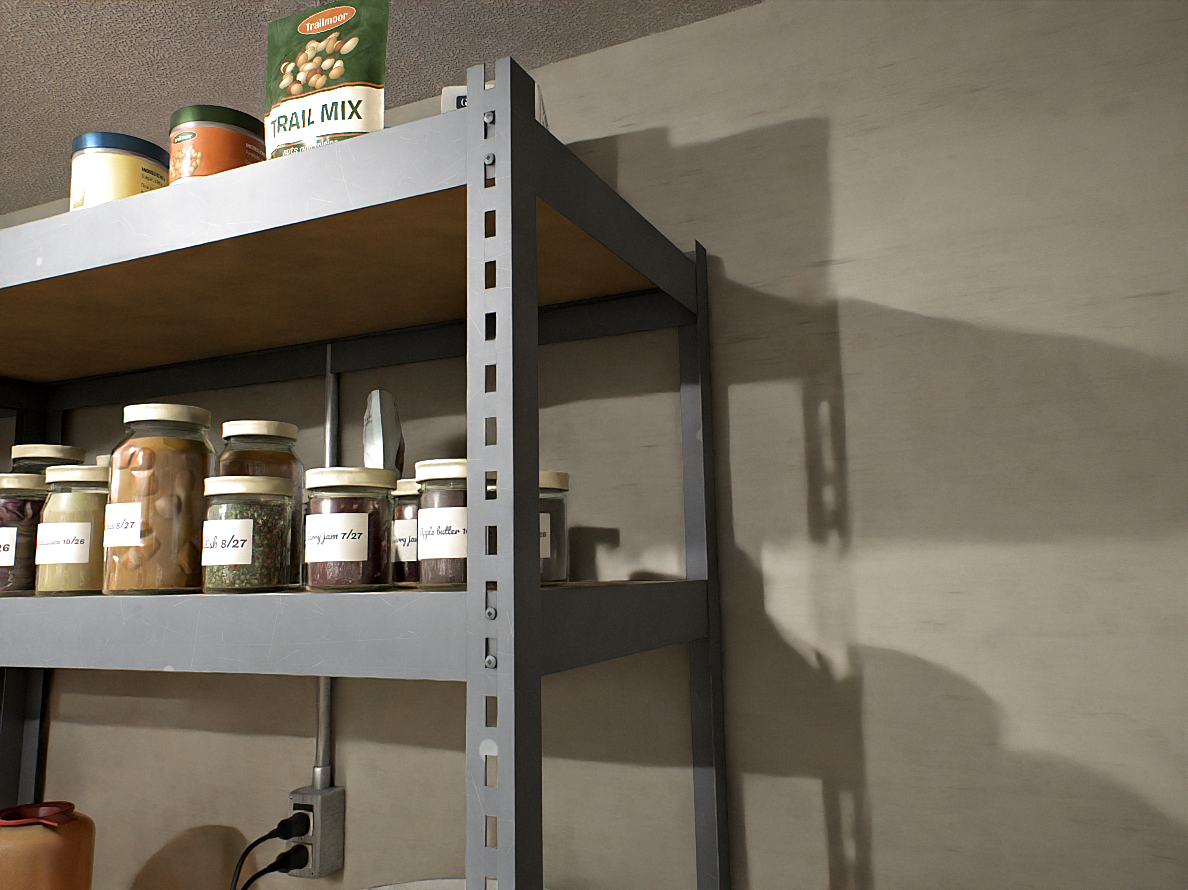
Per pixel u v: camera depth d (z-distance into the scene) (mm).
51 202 1647
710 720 1004
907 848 924
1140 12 926
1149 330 888
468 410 645
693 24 1139
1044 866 872
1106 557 880
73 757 1452
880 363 992
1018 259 945
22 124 1370
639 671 1067
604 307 1120
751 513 1032
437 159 686
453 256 959
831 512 995
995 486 928
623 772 1061
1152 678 853
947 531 942
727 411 1059
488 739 606
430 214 846
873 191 1018
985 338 949
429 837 1161
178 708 1371
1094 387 902
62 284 1031
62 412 1566
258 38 1158
